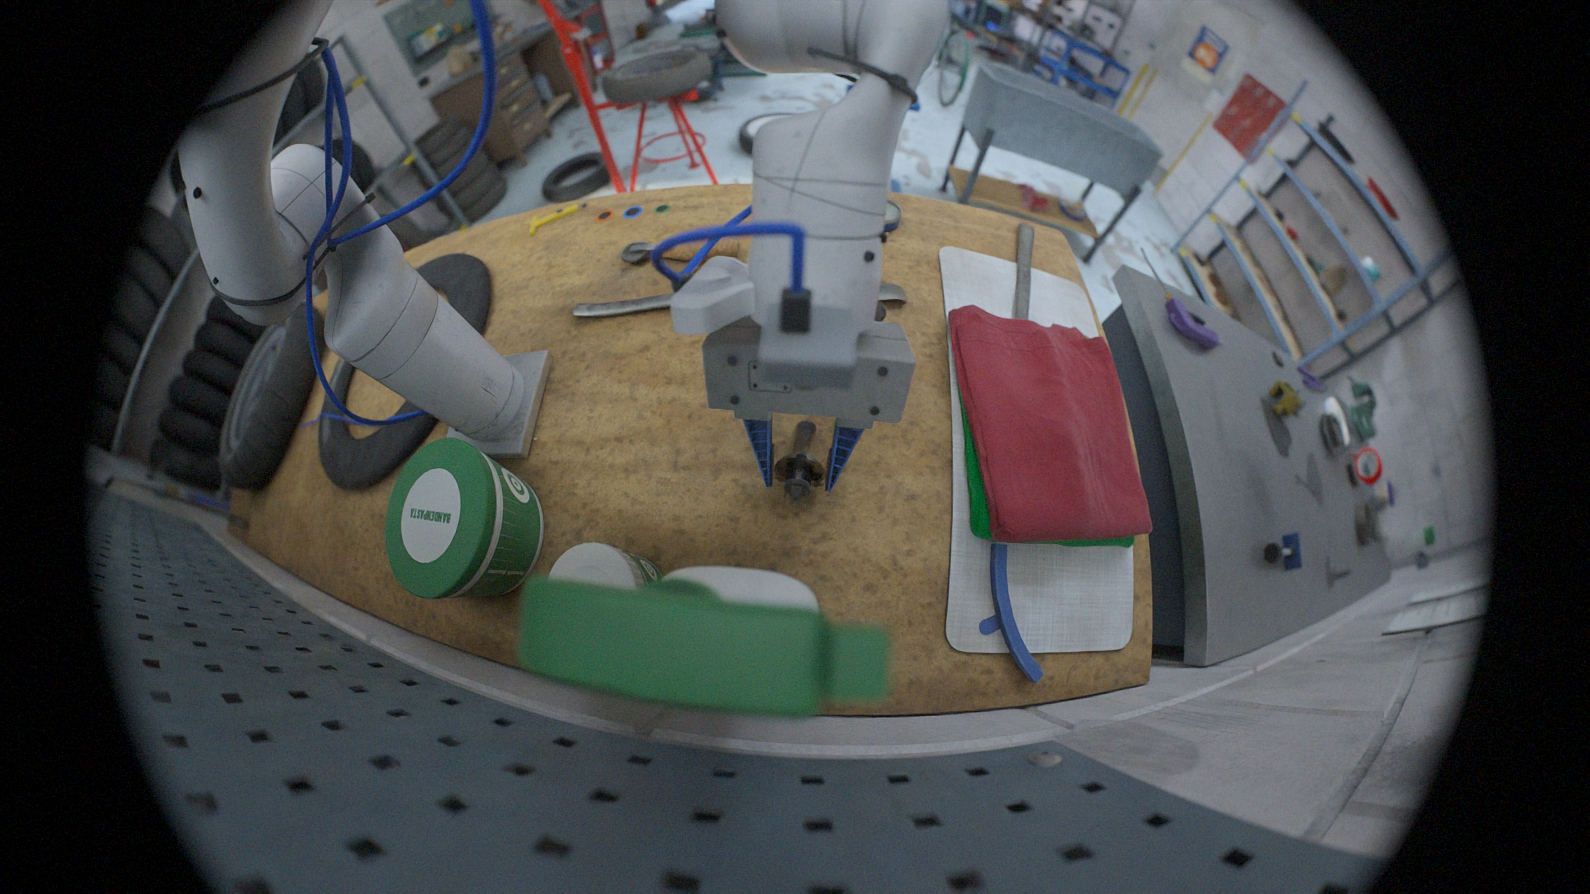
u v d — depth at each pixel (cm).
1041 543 32.0
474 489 24.9
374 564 32.1
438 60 92.2
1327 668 12.7
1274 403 39.4
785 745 23.5
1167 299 42.0
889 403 23.4
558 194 160.4
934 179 172.5
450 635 30.6
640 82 91.9
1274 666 20.2
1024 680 30.1
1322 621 28.0
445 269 41.5
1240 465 35.8
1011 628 30.1
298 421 37.7
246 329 48.2
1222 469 35.6
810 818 11.1
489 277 41.4
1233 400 38.7
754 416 26.6
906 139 185.5
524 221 46.1
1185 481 36.8
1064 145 103.1
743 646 7.4
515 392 34.1
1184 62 97.3
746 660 7.3
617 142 188.0
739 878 7.5
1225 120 86.4
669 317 39.6
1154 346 41.2
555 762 12.2
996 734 23.8
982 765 14.8
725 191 45.8
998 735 23.6
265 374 36.2
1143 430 47.8
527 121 167.0
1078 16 159.6
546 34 132.4
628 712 26.2
